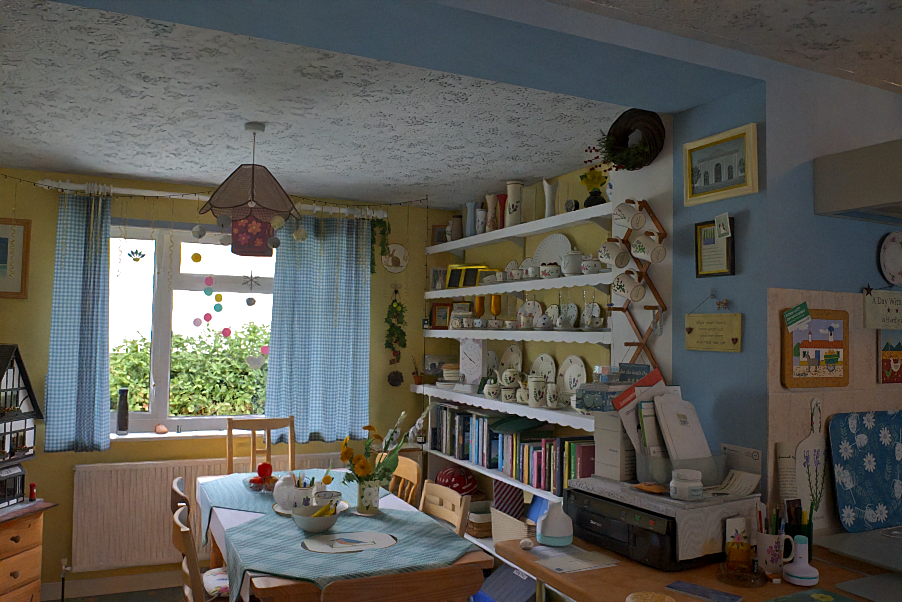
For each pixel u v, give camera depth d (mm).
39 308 4000
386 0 1713
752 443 2183
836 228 2301
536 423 3805
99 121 3034
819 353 2204
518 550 2109
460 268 4669
